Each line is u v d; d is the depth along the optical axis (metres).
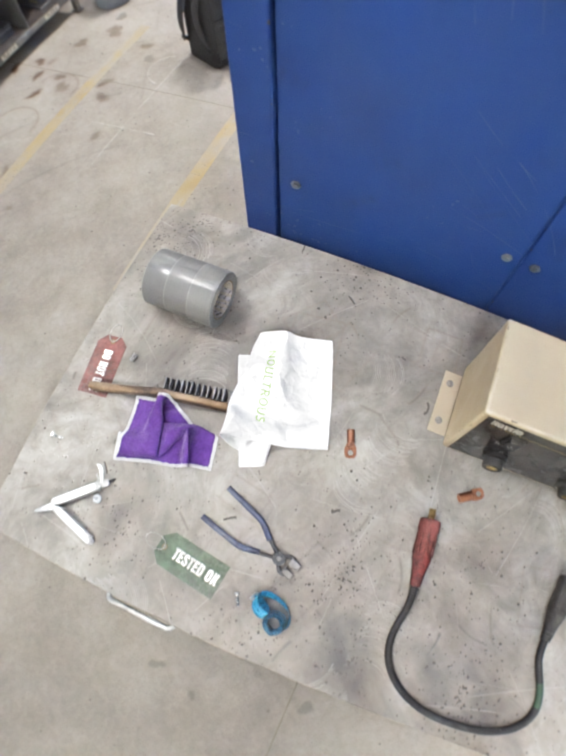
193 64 2.560
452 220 0.850
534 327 1.023
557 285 0.875
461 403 0.823
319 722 1.425
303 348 0.911
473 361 0.851
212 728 1.421
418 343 0.930
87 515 0.821
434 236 0.909
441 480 0.835
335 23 0.595
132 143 2.327
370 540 0.802
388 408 0.884
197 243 1.021
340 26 0.596
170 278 0.860
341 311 0.957
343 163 0.835
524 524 0.803
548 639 0.711
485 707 0.698
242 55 0.688
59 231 2.132
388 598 0.767
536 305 0.955
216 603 0.768
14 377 1.872
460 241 0.890
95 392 0.902
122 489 0.837
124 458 0.855
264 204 1.019
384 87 0.659
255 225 1.104
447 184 0.779
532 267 0.861
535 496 0.820
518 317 1.018
